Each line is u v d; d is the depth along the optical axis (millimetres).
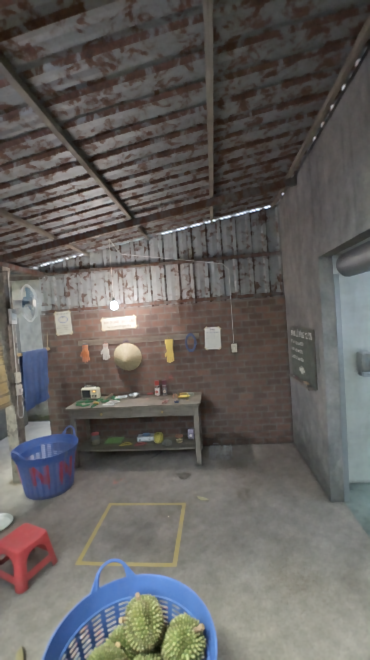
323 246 2558
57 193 2515
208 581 2027
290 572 2045
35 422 5828
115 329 4289
